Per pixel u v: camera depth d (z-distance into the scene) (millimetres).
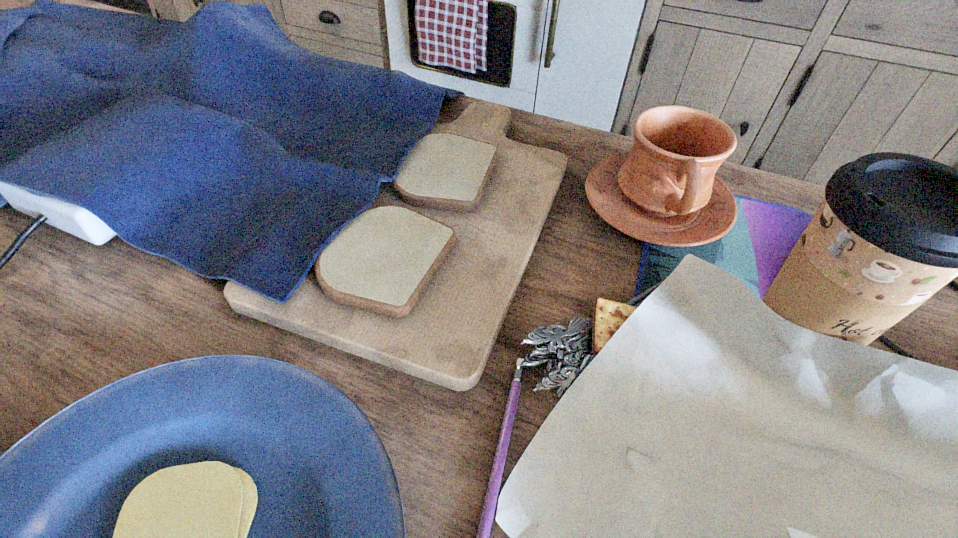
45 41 671
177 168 480
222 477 307
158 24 769
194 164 492
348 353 381
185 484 304
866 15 1273
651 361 362
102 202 429
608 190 500
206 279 429
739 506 266
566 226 481
